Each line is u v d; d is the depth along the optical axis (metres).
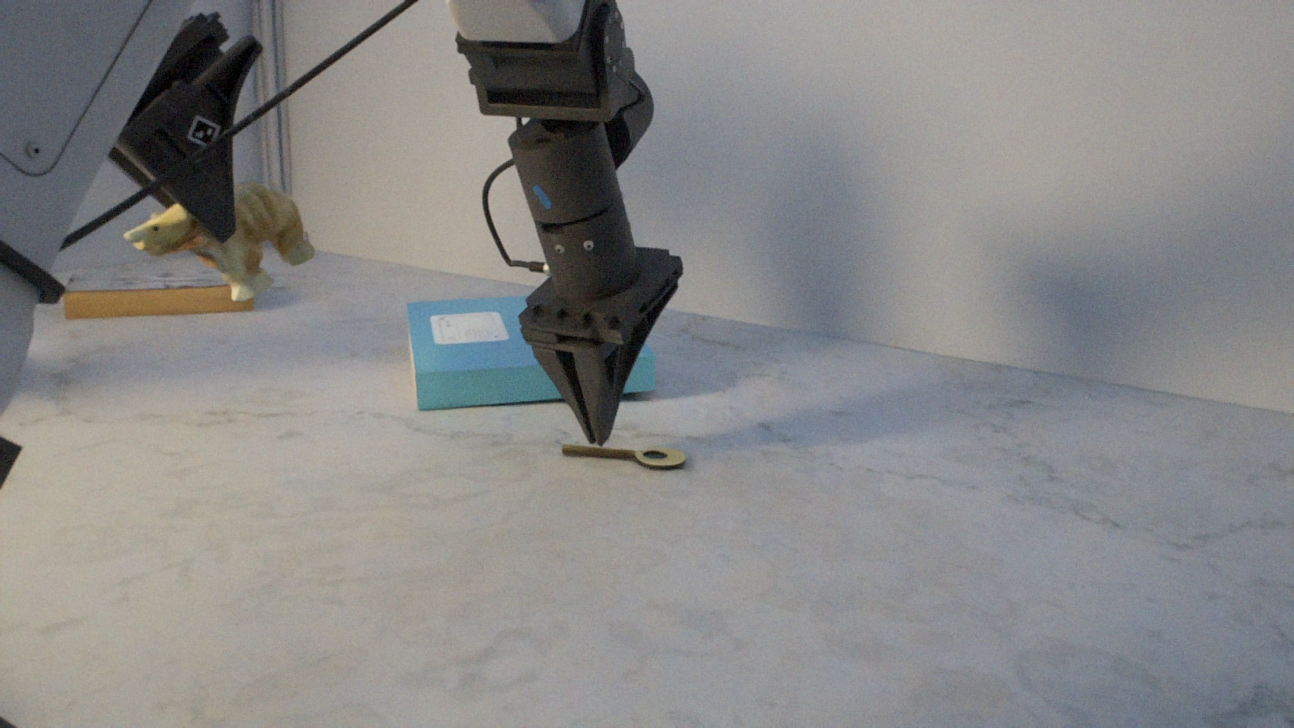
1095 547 0.544
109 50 0.222
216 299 0.993
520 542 0.516
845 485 0.617
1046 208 0.888
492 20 0.463
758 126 1.018
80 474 0.577
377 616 0.436
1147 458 0.695
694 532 0.538
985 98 0.895
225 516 0.530
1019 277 0.913
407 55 1.248
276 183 1.391
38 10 0.204
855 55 0.949
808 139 0.992
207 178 0.568
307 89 1.356
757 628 0.442
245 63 0.555
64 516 0.520
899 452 0.682
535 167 0.536
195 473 0.586
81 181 0.219
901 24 0.920
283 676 0.388
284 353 0.860
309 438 0.654
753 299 1.064
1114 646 0.441
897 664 0.418
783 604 0.464
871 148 0.960
